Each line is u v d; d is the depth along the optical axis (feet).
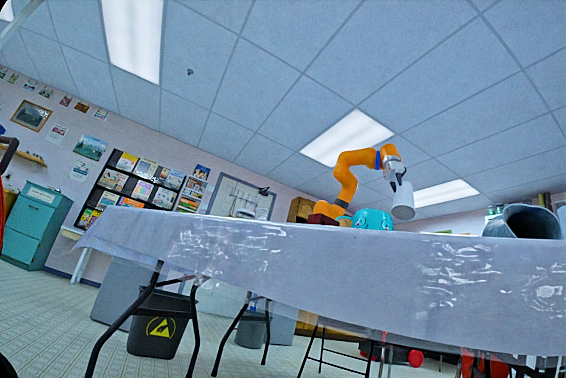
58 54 8.028
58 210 8.470
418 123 7.796
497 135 7.335
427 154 9.152
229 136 11.156
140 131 11.721
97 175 10.355
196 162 12.701
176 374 4.019
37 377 2.222
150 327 4.475
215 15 5.861
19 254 7.226
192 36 6.568
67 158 9.893
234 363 5.442
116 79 8.919
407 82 6.490
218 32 6.311
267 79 7.545
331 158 11.026
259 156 12.302
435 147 8.675
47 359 2.800
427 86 6.436
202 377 4.212
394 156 3.435
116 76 8.751
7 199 7.271
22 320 3.577
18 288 5.150
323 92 7.552
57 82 9.750
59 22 6.594
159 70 8.071
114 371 3.362
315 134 9.638
